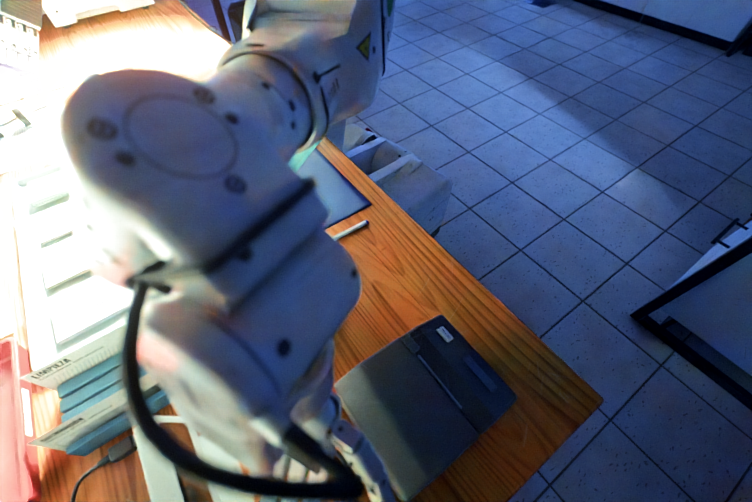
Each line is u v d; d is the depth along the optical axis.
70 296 0.502
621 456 1.009
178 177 0.131
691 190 1.628
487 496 0.350
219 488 0.099
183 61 0.928
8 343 0.438
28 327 0.462
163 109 0.141
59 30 1.076
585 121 1.972
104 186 0.116
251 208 0.144
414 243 0.542
